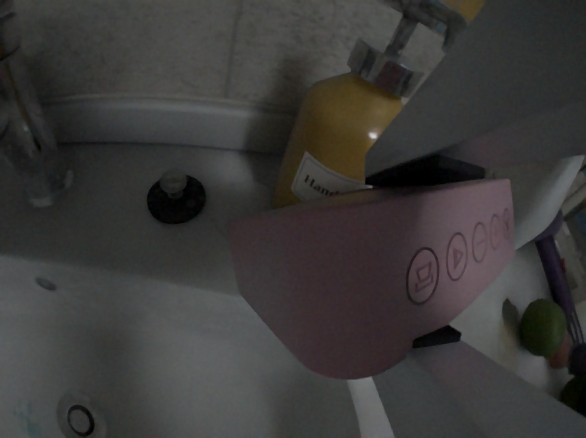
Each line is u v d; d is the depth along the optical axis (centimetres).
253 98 19.5
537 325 16.5
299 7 13.4
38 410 11.7
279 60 16.9
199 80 17.2
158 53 14.4
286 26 14.5
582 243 42.8
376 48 9.6
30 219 12.3
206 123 19.2
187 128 19.2
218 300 16.0
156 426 16.9
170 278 14.4
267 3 12.9
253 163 22.2
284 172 16.4
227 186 19.8
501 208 5.4
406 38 9.3
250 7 13.0
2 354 12.4
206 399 20.1
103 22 10.8
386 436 11.7
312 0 13.0
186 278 14.7
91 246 13.4
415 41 15.7
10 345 13.6
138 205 16.3
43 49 10.1
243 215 18.7
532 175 14.8
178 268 14.9
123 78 15.2
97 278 13.8
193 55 15.3
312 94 12.3
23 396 11.5
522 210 15.4
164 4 11.4
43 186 12.4
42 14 7.7
